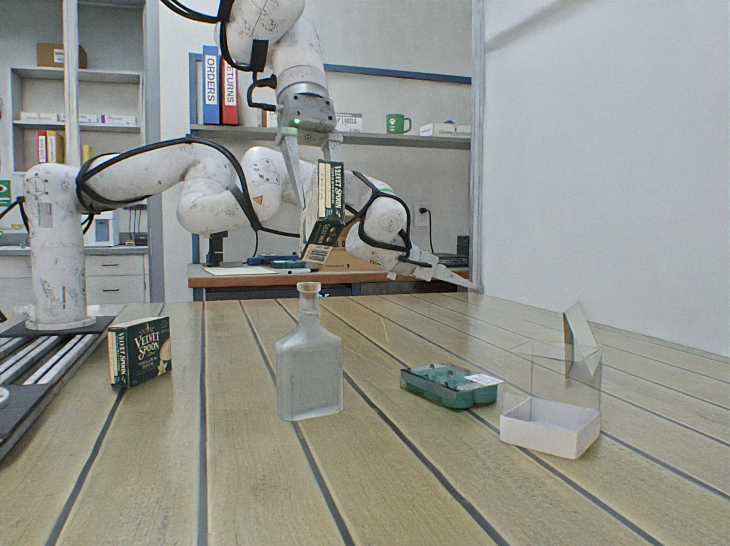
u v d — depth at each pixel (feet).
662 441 1.990
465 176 9.332
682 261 3.562
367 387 2.671
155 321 2.816
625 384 2.708
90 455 1.858
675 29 3.545
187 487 1.645
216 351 3.396
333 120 2.527
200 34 7.879
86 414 2.258
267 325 4.260
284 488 1.647
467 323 4.367
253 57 2.581
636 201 3.942
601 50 4.237
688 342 3.528
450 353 3.368
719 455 1.858
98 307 5.100
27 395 2.110
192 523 1.444
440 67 9.028
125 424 2.154
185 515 1.484
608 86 4.179
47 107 13.673
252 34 2.470
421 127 8.628
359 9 8.542
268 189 3.203
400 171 8.977
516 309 5.071
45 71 12.915
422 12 8.854
